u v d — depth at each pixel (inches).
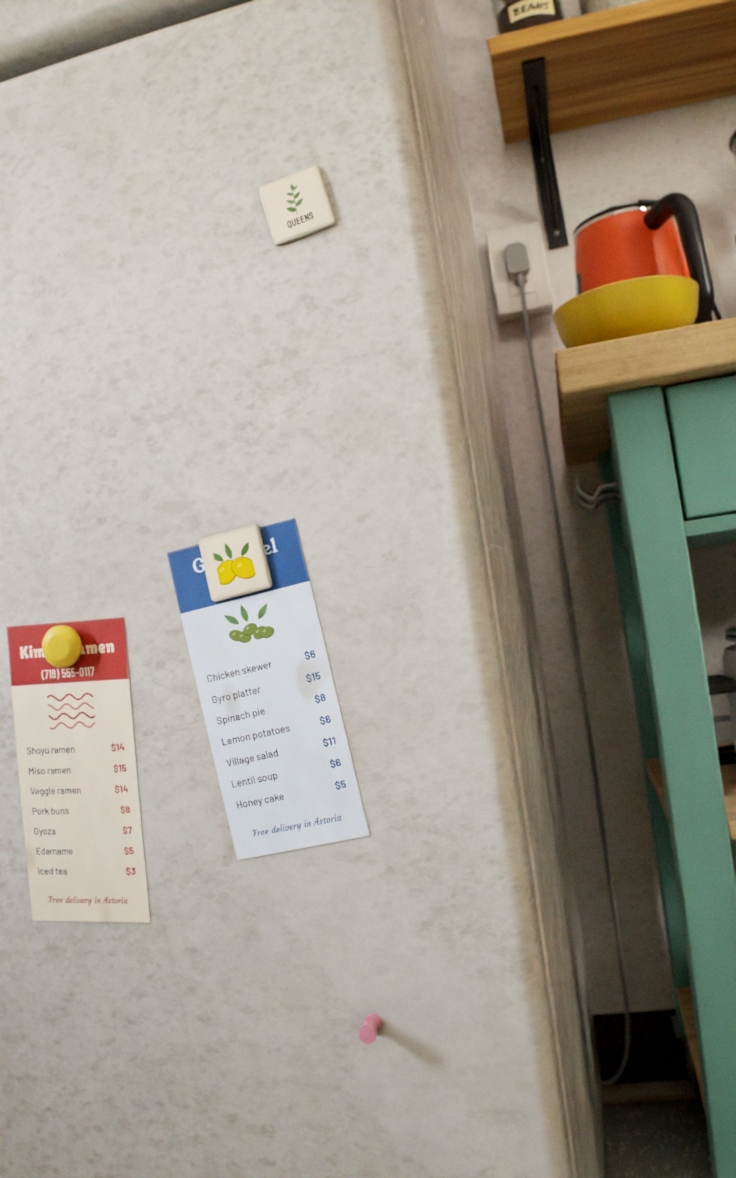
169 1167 25.88
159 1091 25.90
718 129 49.51
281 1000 25.06
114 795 26.03
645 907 50.92
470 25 52.39
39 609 26.50
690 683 32.74
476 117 52.40
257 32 24.89
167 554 25.59
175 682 25.60
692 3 40.78
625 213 41.47
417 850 24.19
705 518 32.73
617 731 51.17
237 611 25.16
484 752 23.79
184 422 25.46
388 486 24.24
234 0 25.98
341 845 24.64
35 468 26.48
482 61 52.27
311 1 24.54
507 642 28.28
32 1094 26.82
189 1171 25.74
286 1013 25.03
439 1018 24.12
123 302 25.82
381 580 24.31
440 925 24.08
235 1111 25.40
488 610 24.15
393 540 24.23
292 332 24.76
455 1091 24.05
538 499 51.95
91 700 26.15
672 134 50.05
